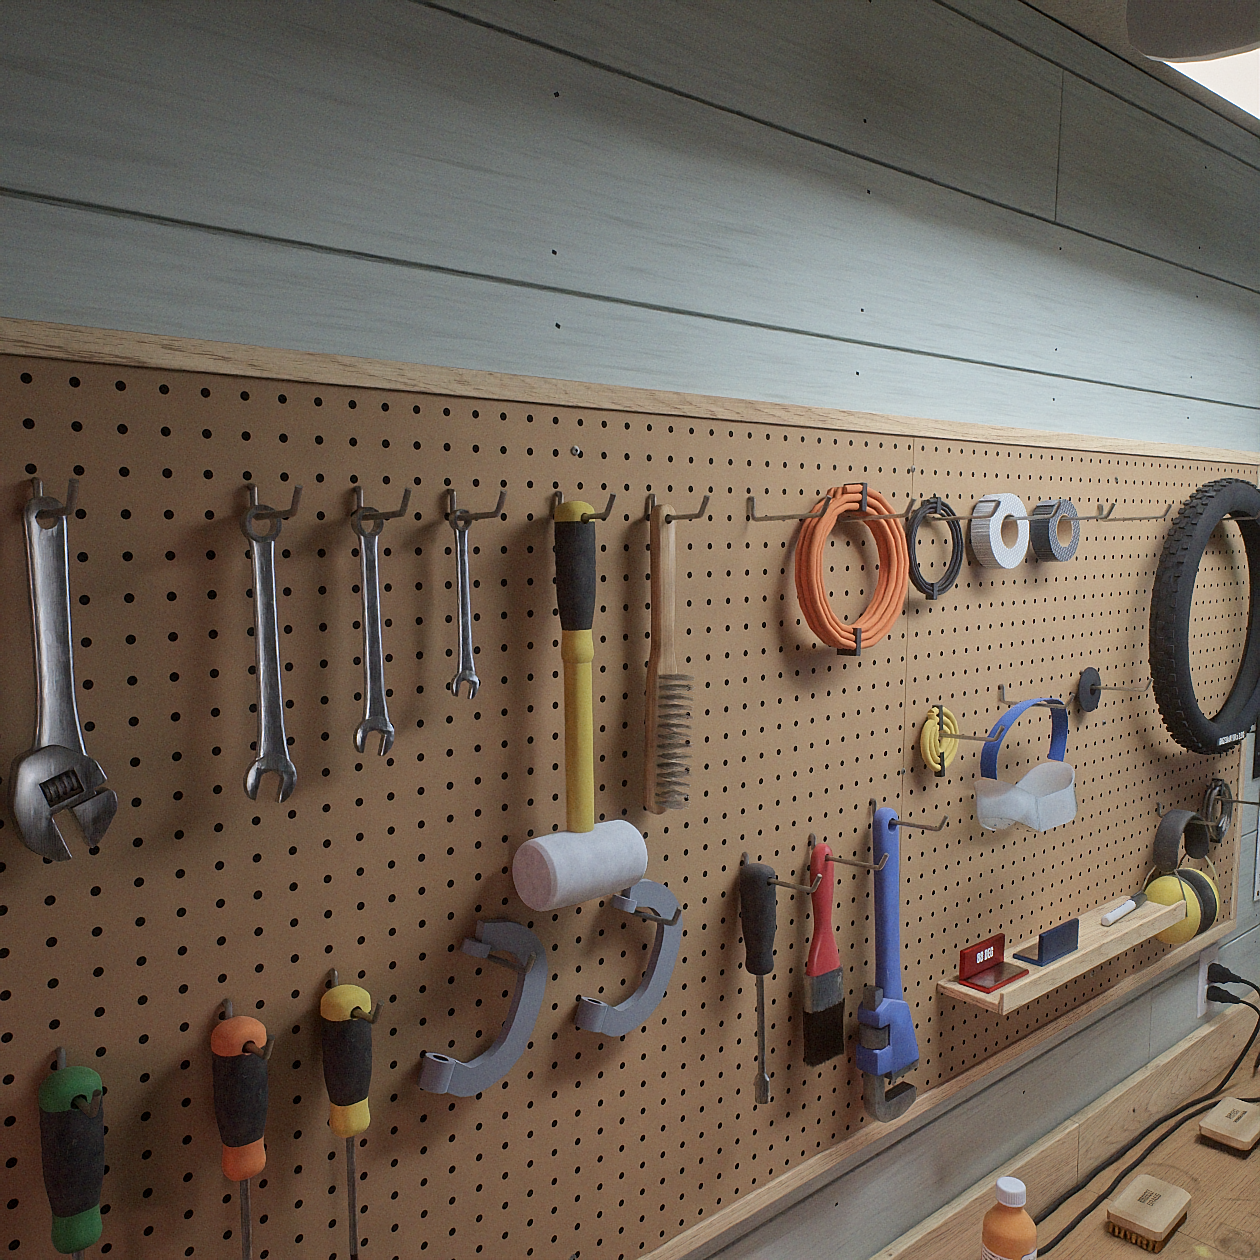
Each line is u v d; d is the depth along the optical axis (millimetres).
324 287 803
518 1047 917
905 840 1297
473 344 888
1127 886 1692
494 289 897
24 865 681
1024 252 1408
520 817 926
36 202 680
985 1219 1374
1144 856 1723
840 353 1188
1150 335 1650
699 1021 1090
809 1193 1269
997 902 1445
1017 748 1448
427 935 875
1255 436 1936
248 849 773
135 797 720
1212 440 1823
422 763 859
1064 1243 1527
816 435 1135
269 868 784
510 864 923
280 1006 798
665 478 1003
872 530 1186
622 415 964
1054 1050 1630
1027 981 1334
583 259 953
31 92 673
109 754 708
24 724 675
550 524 922
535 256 920
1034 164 1407
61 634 665
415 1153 884
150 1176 748
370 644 799
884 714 1251
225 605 749
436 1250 905
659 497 1000
